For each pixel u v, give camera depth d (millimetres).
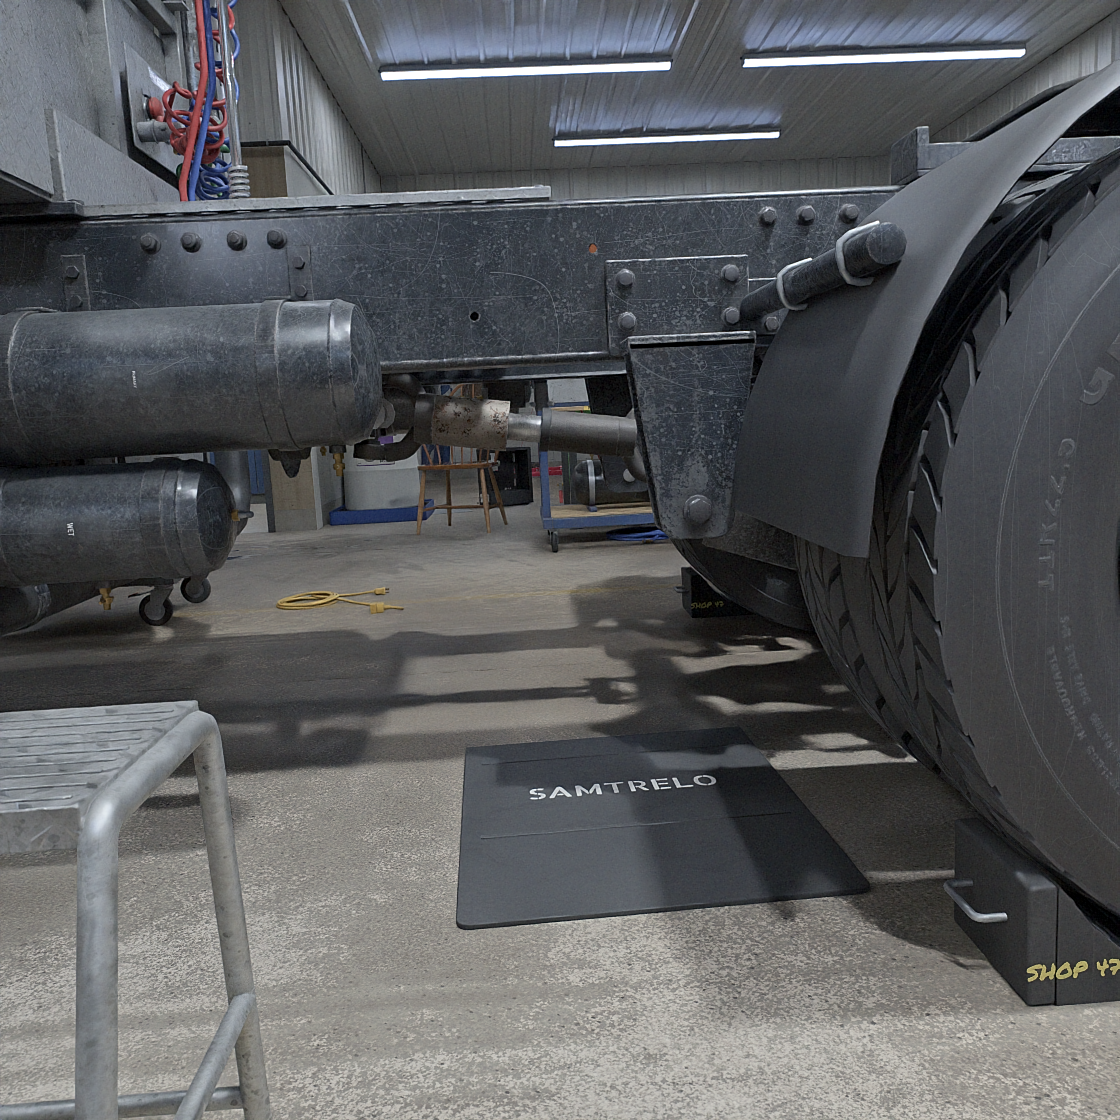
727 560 2931
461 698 2534
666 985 1224
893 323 1052
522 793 1849
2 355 1447
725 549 1735
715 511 1692
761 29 7628
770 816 1689
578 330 1777
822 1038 1107
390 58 7835
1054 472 1042
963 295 1156
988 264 1148
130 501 1510
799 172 11776
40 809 579
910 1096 1008
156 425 1491
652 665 2764
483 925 1381
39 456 1527
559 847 1610
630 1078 1057
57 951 1381
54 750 685
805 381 1312
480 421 2163
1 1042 1178
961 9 7387
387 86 8481
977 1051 1072
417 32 7293
